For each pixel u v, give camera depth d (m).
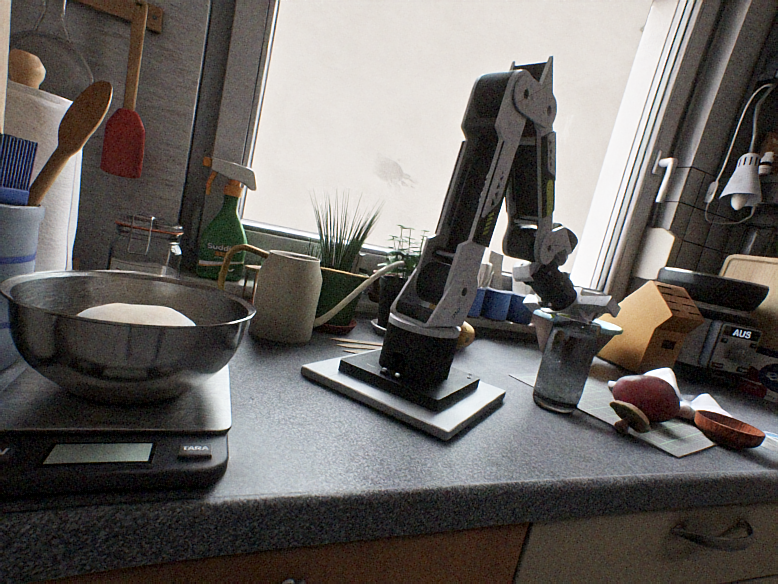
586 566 0.482
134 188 0.732
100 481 0.267
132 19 0.650
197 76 0.730
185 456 0.297
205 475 0.291
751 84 1.221
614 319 1.051
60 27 0.654
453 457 0.416
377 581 0.371
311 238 0.918
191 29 0.713
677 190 1.245
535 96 0.544
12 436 0.285
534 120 0.557
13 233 0.370
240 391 0.459
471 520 0.371
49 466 0.263
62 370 0.296
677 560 0.551
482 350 0.898
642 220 1.272
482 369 0.752
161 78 0.712
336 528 0.320
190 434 0.328
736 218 1.346
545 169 0.610
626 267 1.291
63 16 0.623
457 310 0.549
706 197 1.232
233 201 0.796
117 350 0.294
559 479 0.417
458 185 0.584
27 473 0.255
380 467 0.370
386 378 0.514
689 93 1.255
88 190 0.709
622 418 0.600
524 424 0.539
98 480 0.267
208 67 0.793
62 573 0.254
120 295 0.428
